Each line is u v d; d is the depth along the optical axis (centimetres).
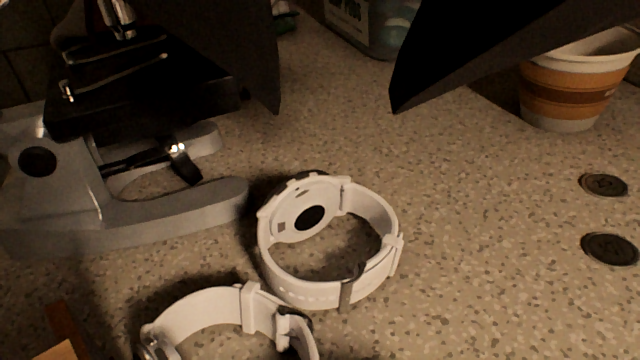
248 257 24.3
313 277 22.8
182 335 19.3
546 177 27.5
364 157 30.8
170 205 25.9
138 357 15.4
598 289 20.8
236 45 8.9
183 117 22.8
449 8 11.2
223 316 20.1
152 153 25.6
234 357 19.6
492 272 22.1
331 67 43.1
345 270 23.0
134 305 22.3
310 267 23.3
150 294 22.7
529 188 26.8
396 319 20.4
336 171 29.8
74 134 21.0
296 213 22.4
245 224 26.4
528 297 20.7
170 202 26.1
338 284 19.4
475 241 23.8
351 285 19.3
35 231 24.3
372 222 24.2
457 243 23.8
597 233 23.3
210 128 32.6
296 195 21.7
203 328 20.9
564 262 22.2
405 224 25.3
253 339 20.2
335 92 38.8
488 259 22.8
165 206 25.9
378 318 20.5
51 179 24.1
